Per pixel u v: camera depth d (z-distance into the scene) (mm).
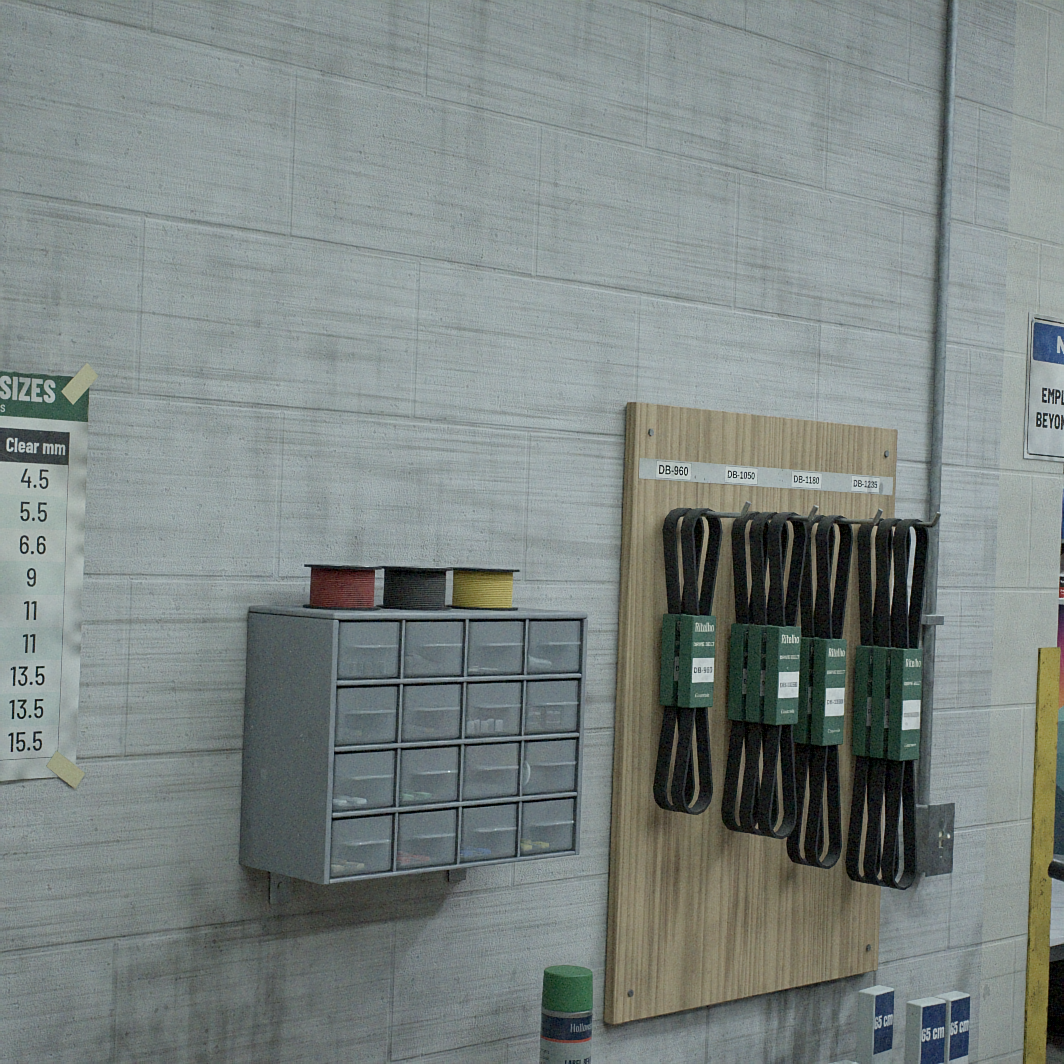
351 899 2451
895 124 3173
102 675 2201
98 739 2200
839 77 3071
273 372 2350
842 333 3093
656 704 2789
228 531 2312
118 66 2196
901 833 3232
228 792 2321
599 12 2708
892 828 3022
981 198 3342
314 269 2388
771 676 2819
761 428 2930
